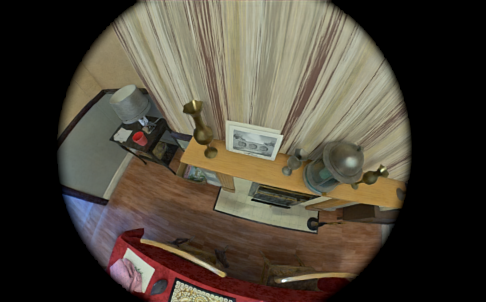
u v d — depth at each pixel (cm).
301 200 89.7
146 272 47.8
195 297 42.8
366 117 26.8
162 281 44.3
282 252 107.7
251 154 53.7
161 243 49.4
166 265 52.5
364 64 17.5
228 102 38.5
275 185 47.4
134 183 150.4
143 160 157.9
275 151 49.0
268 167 51.2
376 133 29.1
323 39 17.4
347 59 18.4
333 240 107.4
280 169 50.5
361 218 83.8
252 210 128.3
